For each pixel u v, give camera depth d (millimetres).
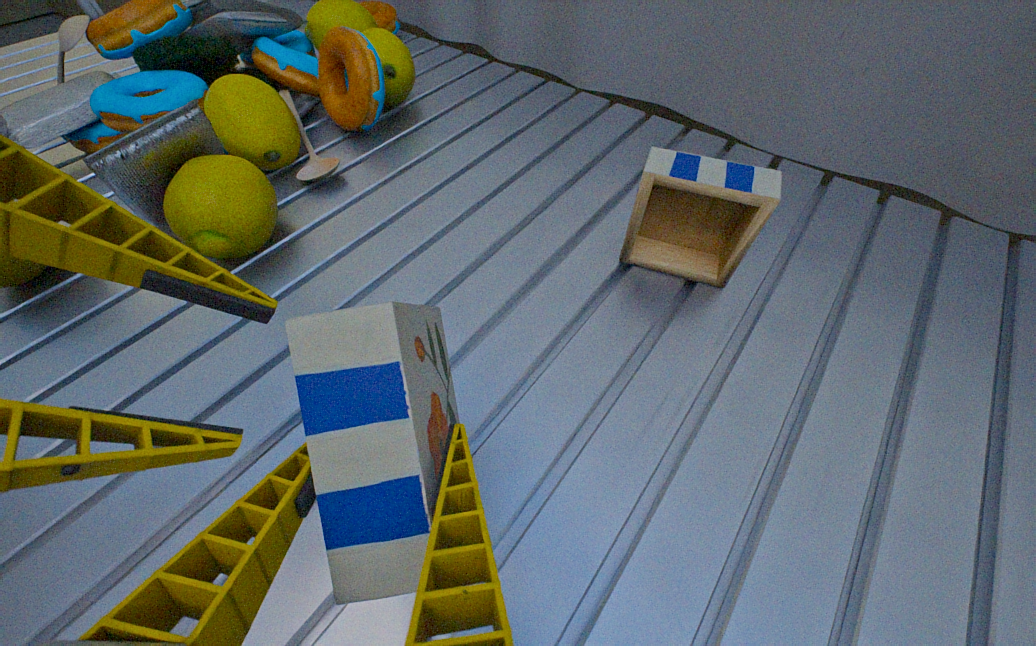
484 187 387
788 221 352
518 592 196
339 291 311
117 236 111
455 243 341
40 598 197
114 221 108
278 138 371
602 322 290
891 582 196
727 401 253
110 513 219
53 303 308
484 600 86
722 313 294
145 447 86
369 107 406
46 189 96
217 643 79
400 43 432
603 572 210
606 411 263
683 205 295
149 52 376
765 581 197
